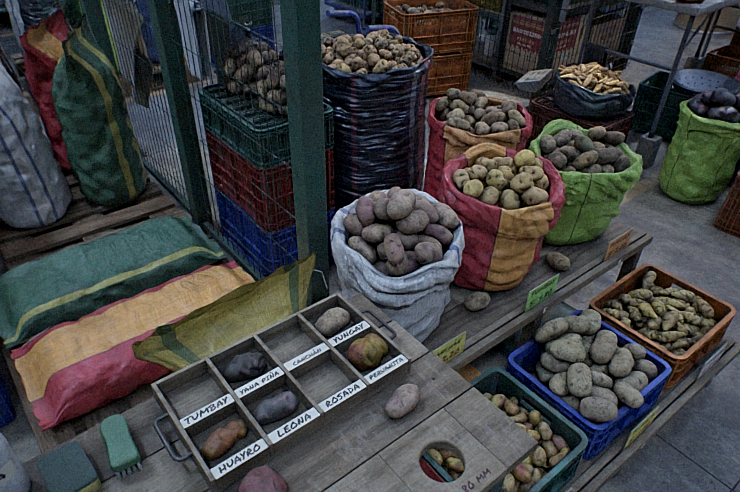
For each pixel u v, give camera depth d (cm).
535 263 204.9
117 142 264.5
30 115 248.9
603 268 201.5
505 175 173.5
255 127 213.5
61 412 174.4
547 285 184.0
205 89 242.9
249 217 248.2
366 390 108.9
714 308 206.5
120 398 193.2
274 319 151.1
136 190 283.9
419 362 118.5
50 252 252.7
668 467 190.5
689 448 196.5
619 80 335.0
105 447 101.4
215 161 254.9
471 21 413.2
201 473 96.8
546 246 213.3
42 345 188.3
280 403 104.0
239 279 219.2
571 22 415.4
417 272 144.1
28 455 189.5
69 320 209.8
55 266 221.5
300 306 156.8
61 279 214.8
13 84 246.7
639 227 303.4
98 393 180.4
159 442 102.3
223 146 240.4
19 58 448.8
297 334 123.4
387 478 97.5
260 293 150.1
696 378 192.7
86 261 223.2
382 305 153.2
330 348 115.5
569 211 198.8
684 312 202.0
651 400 180.1
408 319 155.0
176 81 242.6
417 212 150.7
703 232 300.8
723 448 196.9
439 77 430.4
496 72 466.1
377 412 108.3
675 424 204.2
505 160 182.2
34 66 268.5
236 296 147.6
